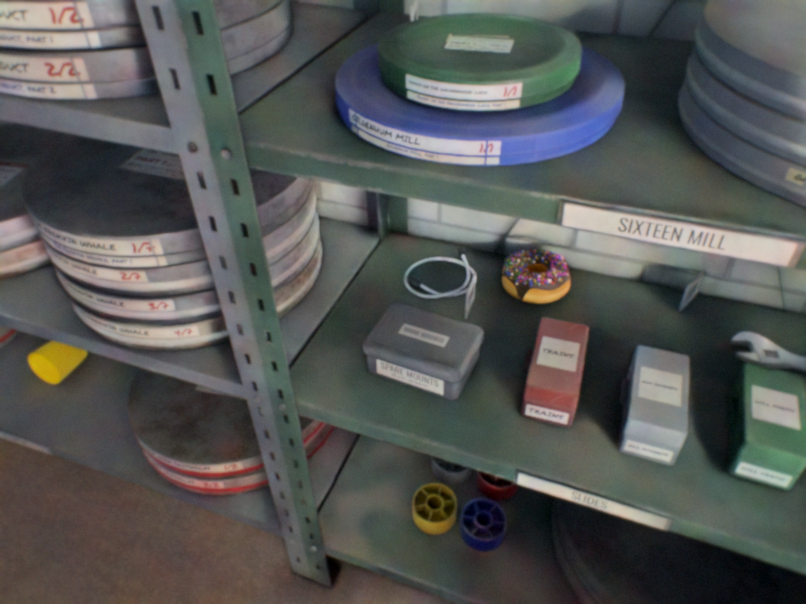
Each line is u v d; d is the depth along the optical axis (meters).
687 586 0.883
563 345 0.789
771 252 0.455
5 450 1.365
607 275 0.992
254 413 0.852
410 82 0.549
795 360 0.831
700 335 0.885
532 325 0.906
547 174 0.516
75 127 0.639
